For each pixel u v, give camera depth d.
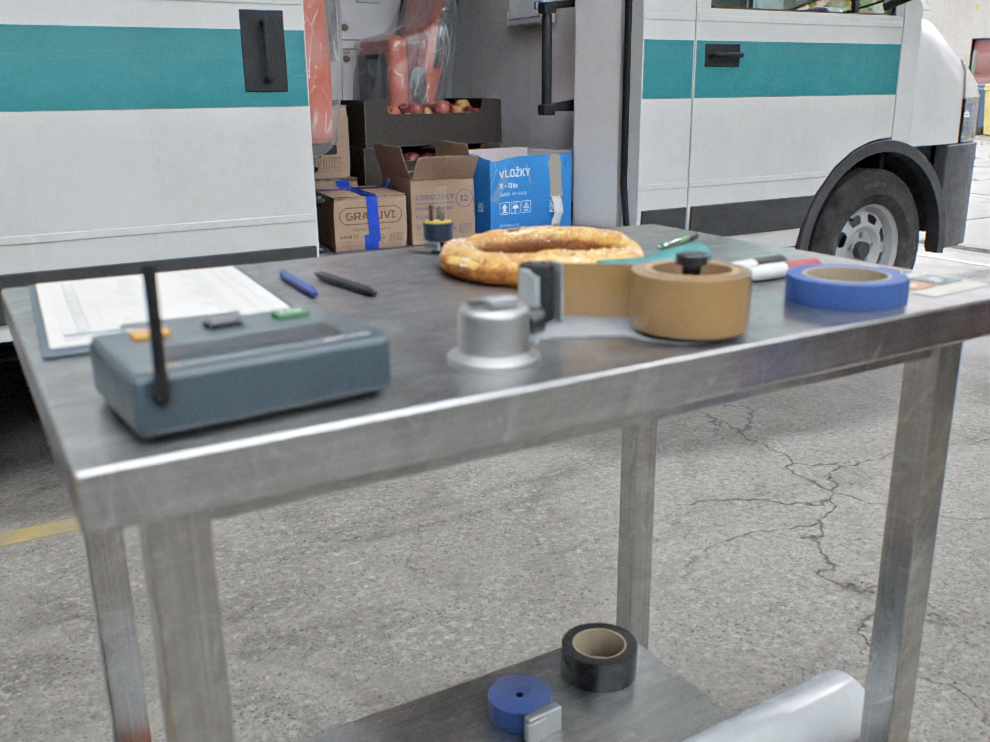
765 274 1.003
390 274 1.070
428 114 3.635
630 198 3.439
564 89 3.724
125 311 0.881
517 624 1.942
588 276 0.828
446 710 1.354
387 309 0.900
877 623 1.087
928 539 1.038
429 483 2.642
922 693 1.708
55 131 2.332
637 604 1.523
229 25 2.476
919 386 0.990
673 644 1.866
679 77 3.364
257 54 2.525
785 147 3.710
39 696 1.727
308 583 2.113
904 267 4.287
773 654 1.830
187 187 2.523
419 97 4.064
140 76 2.398
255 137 2.581
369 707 1.686
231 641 1.893
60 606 2.029
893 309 0.876
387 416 0.611
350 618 1.971
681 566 2.169
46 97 2.303
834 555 2.212
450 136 3.706
